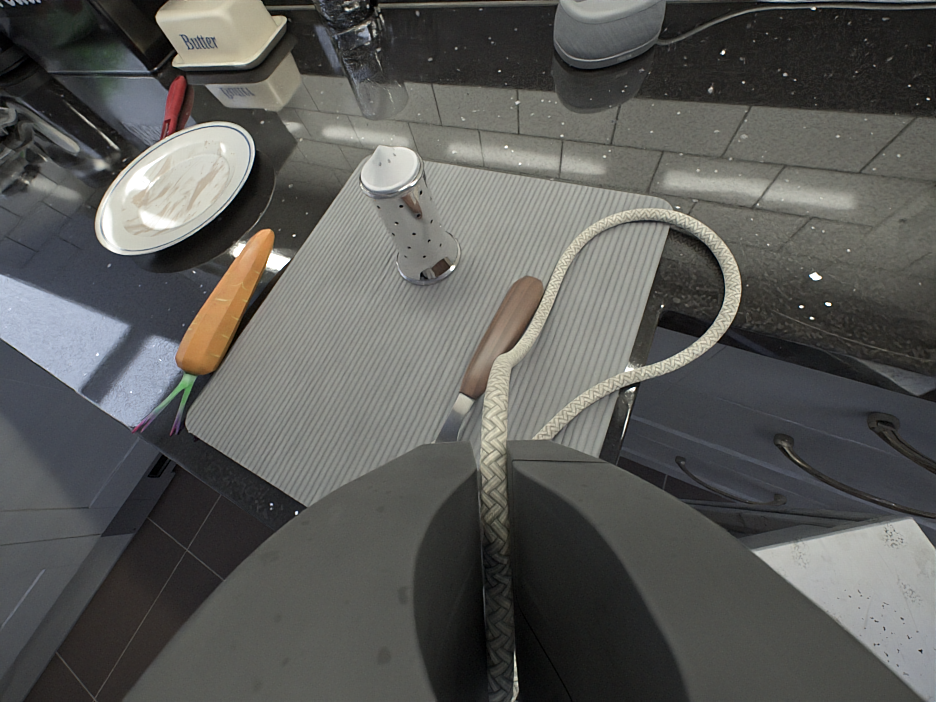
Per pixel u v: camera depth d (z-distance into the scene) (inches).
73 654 43.25
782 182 9.70
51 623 42.30
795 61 11.35
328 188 13.56
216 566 44.02
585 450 7.83
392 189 7.59
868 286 8.16
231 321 10.90
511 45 14.90
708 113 11.22
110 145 18.65
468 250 10.76
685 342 11.71
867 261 8.39
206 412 10.32
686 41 12.78
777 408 13.06
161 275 13.50
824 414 12.07
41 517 36.55
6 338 13.87
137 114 19.48
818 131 10.12
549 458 2.93
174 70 20.82
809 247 8.81
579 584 2.04
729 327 8.59
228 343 11.01
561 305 9.38
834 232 8.84
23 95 24.21
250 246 11.37
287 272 11.96
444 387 9.12
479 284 10.18
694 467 27.37
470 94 14.12
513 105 13.31
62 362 12.67
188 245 13.90
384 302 10.61
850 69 10.77
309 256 12.05
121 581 45.73
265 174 14.77
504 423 4.09
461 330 9.69
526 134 12.53
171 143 16.29
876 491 16.73
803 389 11.26
